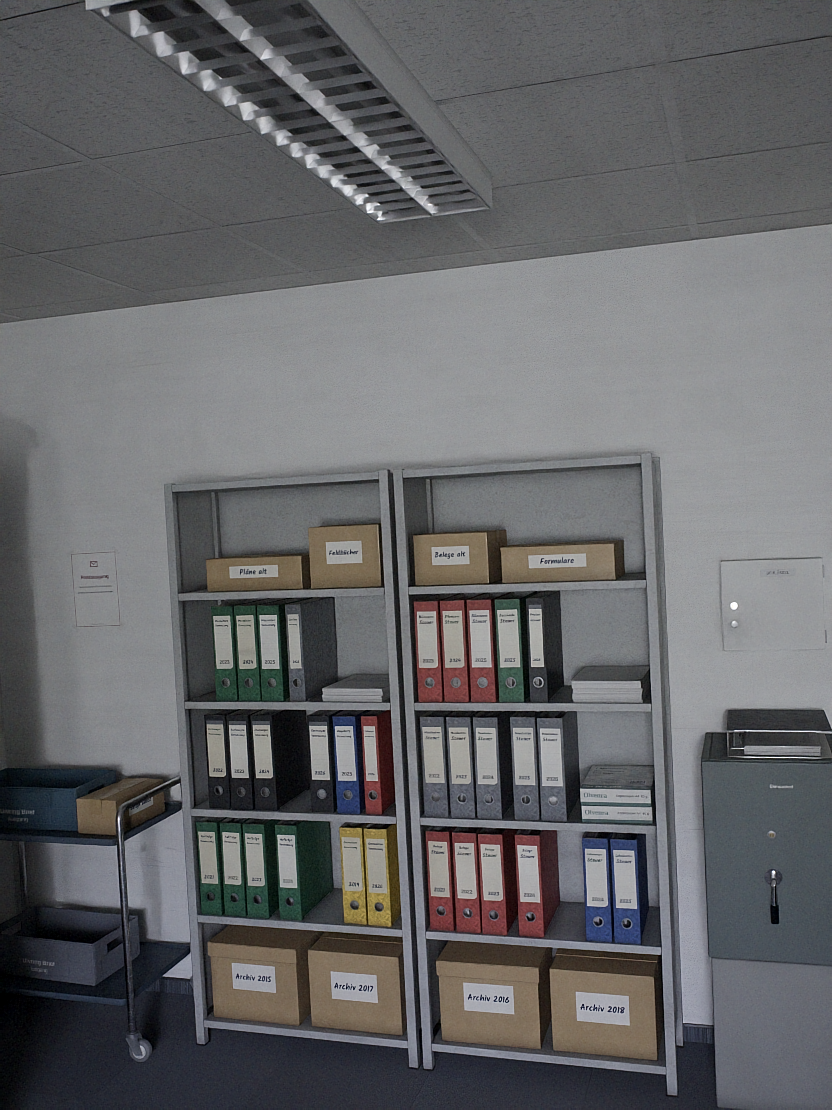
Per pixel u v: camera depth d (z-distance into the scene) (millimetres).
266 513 3856
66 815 3714
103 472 4073
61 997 3639
